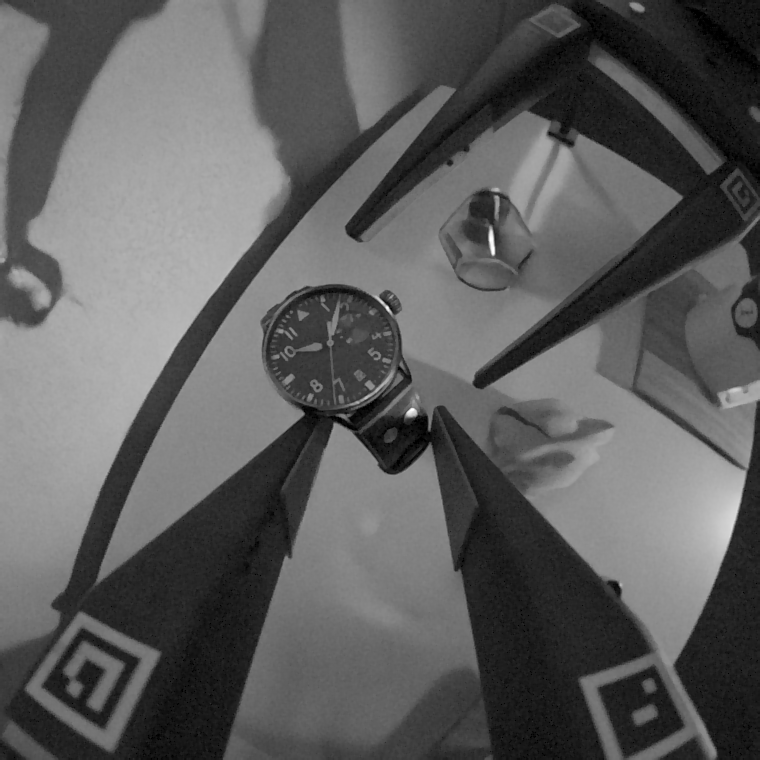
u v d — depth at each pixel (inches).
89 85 4.56
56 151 5.05
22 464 8.04
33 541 8.95
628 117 62.09
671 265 2.44
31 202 5.21
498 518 2.13
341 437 13.23
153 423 15.95
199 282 14.62
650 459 12.00
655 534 10.96
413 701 9.73
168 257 12.01
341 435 13.25
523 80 2.66
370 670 10.33
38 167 4.80
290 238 16.21
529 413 11.94
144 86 6.22
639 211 16.05
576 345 13.74
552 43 2.24
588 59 2.58
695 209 2.16
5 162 3.67
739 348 9.56
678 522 10.94
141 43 4.89
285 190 16.46
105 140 6.39
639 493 11.63
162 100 7.20
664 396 12.31
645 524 11.18
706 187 2.06
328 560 11.86
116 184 7.82
